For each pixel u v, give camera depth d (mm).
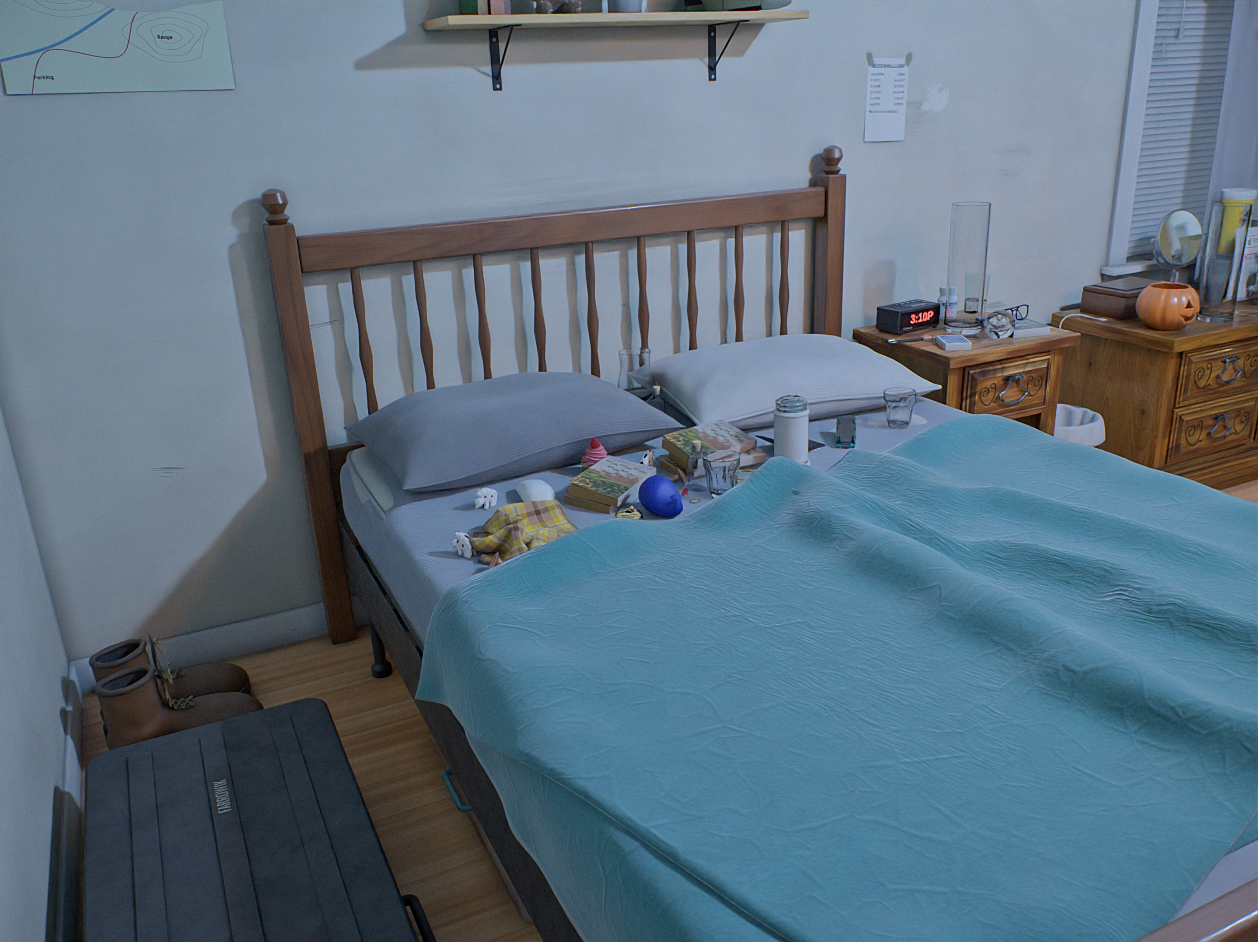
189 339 2299
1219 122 3317
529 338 2648
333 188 2334
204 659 2521
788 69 2737
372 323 2463
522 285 2597
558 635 1518
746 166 2769
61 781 1955
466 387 2308
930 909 994
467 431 2086
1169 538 1687
